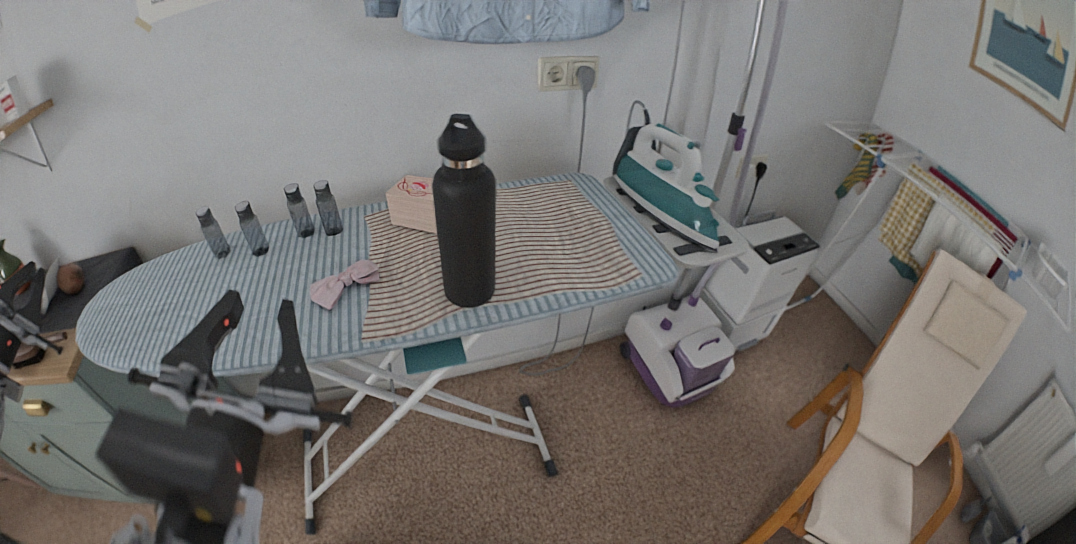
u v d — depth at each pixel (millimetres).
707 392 1240
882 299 1310
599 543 943
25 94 476
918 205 844
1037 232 477
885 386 745
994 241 514
